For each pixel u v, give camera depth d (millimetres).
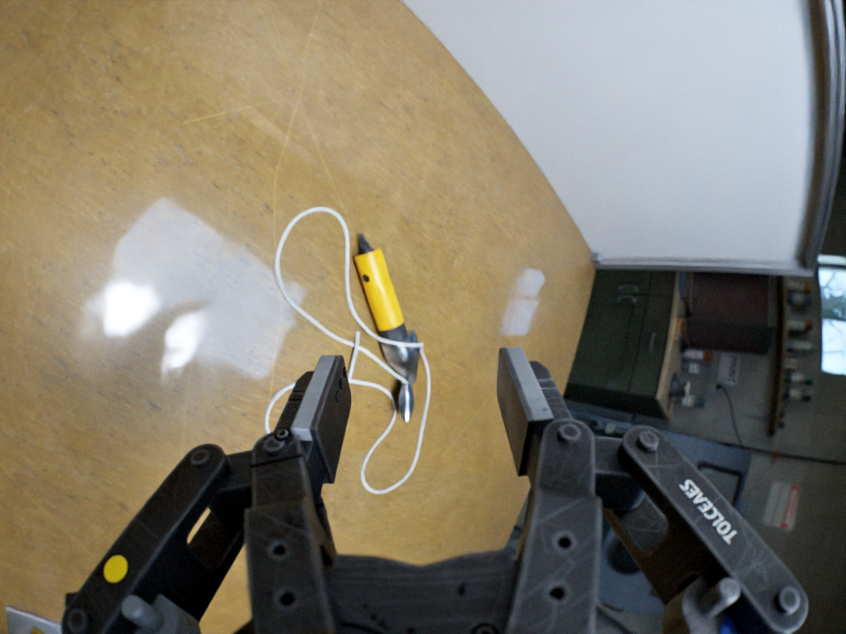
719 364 1710
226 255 380
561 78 560
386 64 503
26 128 183
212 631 343
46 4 142
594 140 668
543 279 861
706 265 807
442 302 629
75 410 257
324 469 87
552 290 896
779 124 378
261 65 370
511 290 768
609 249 1014
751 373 1538
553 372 935
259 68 369
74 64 203
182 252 343
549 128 695
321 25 415
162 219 322
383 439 560
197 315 361
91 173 254
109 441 285
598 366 1728
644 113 542
